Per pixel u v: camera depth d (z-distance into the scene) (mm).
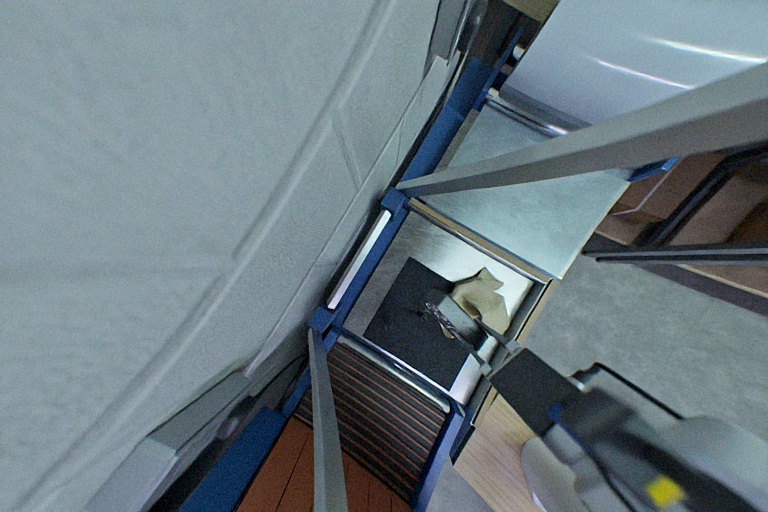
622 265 1393
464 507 1335
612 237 1202
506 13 599
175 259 131
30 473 155
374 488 492
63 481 181
